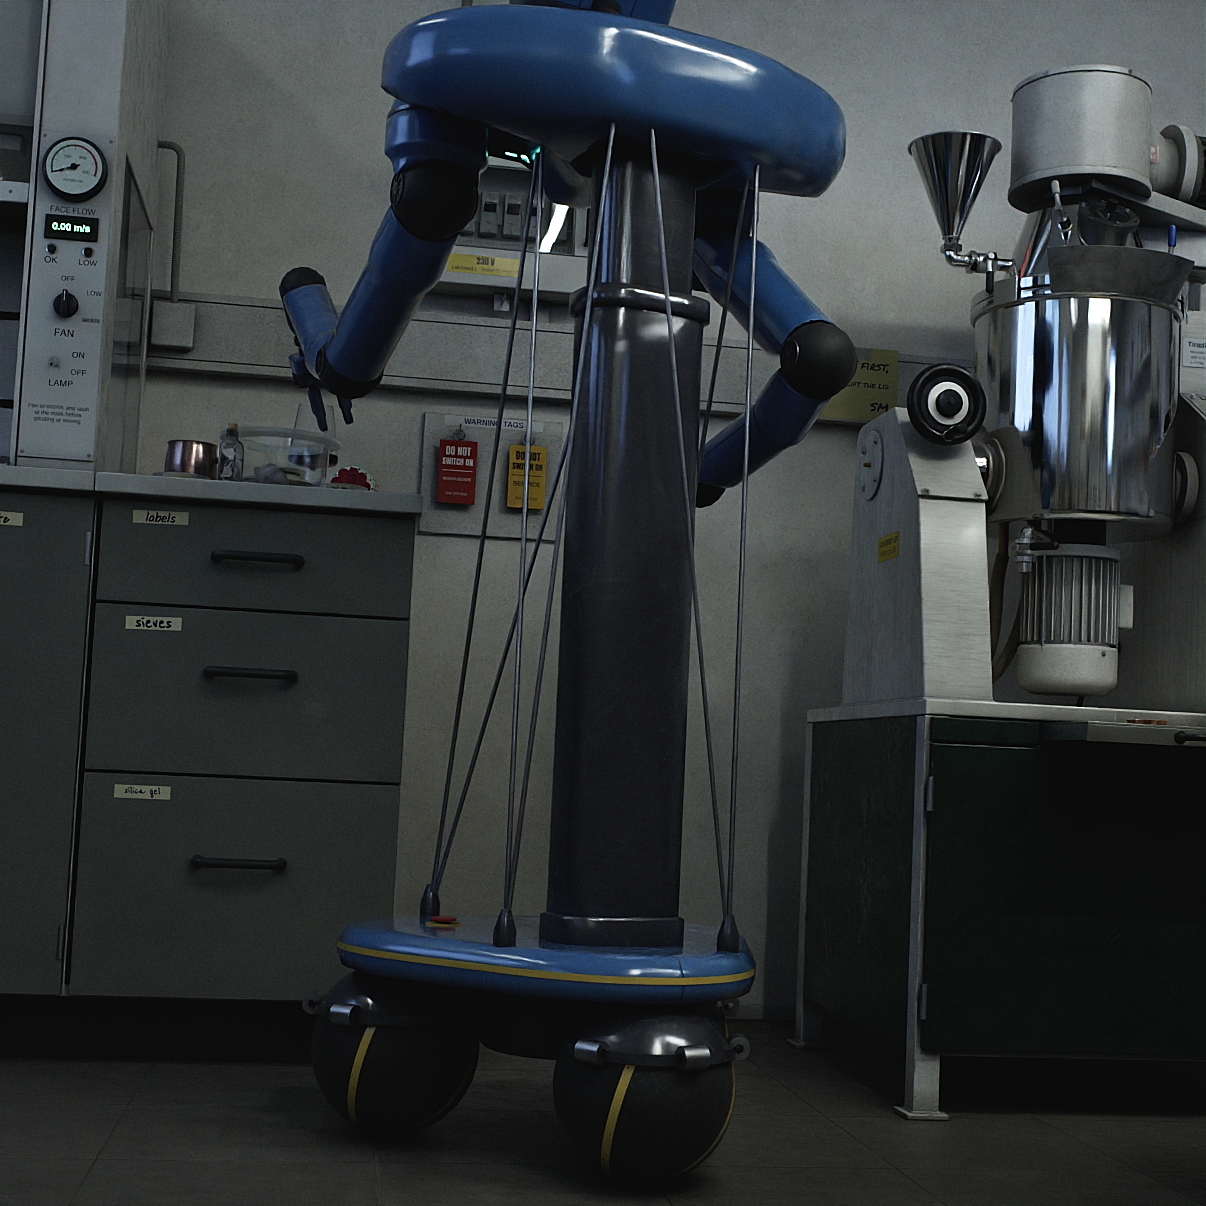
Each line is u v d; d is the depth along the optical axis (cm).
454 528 349.2
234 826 273.6
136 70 298.7
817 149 232.1
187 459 318.2
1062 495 285.0
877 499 292.5
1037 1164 229.5
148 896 270.8
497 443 234.8
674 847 219.2
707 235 248.1
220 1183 199.1
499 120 216.6
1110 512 284.1
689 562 222.5
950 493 272.4
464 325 349.0
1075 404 285.7
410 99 218.8
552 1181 207.5
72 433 276.7
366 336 250.2
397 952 215.0
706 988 205.4
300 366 288.8
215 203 347.4
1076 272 285.0
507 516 351.1
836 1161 225.6
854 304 367.1
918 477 273.9
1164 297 288.9
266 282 347.9
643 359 219.8
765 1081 282.0
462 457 348.3
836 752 307.2
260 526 277.4
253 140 349.4
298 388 347.4
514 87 212.6
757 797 356.4
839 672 361.0
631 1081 199.5
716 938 229.8
